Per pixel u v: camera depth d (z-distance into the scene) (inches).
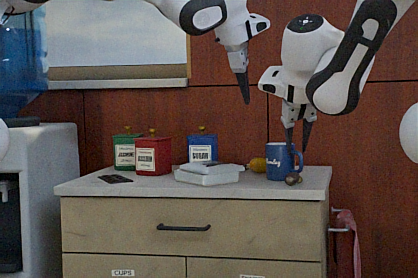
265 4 74.67
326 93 45.58
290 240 59.06
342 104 45.75
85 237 63.60
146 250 62.30
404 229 73.50
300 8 73.84
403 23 71.56
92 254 63.62
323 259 60.93
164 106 78.46
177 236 61.47
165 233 61.71
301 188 58.75
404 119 39.55
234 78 76.25
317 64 49.28
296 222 58.79
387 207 73.68
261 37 75.11
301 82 50.29
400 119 72.50
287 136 56.00
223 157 77.38
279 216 59.09
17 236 71.93
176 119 78.27
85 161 81.49
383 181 73.52
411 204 73.08
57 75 89.48
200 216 60.78
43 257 69.40
